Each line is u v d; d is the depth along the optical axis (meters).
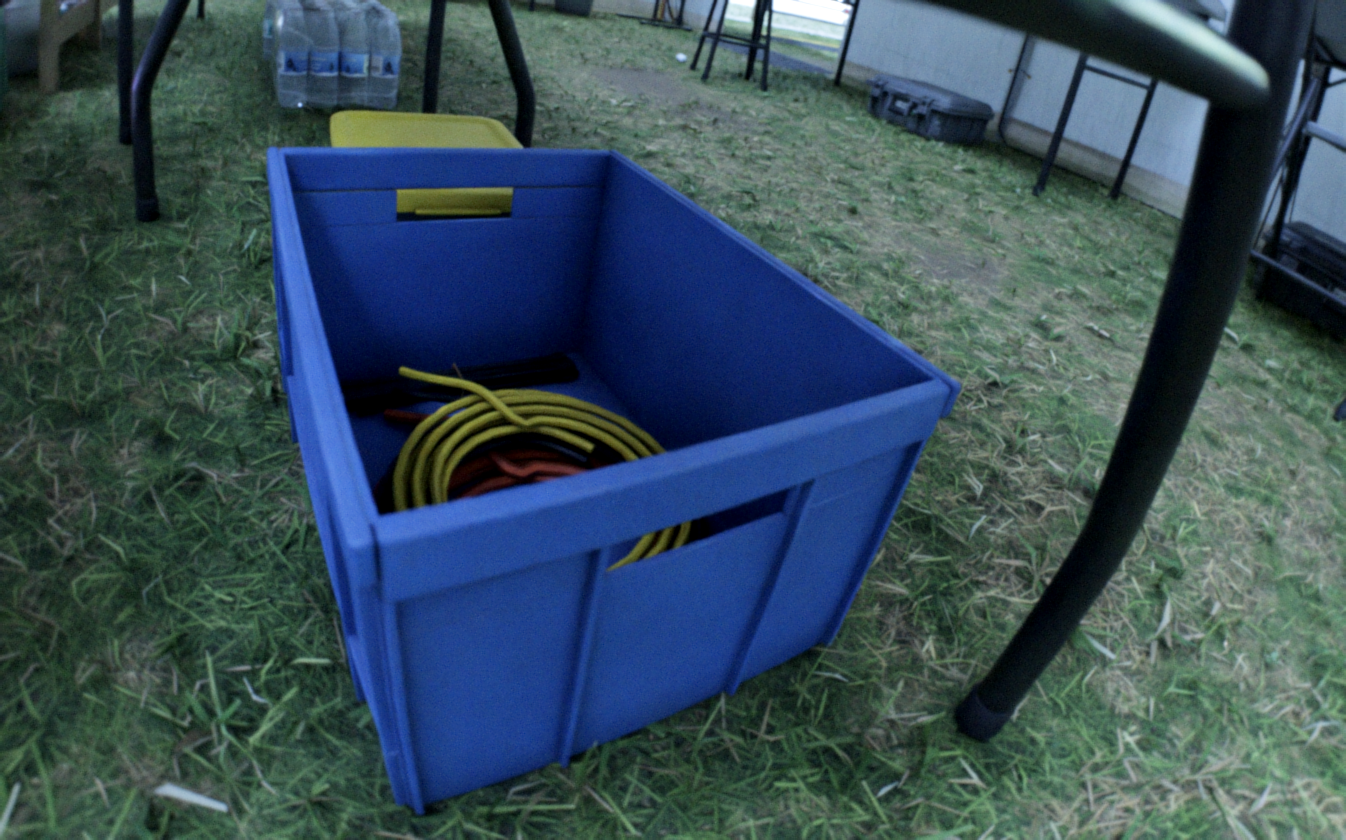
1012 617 0.489
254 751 0.284
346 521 0.198
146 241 0.735
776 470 0.294
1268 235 1.481
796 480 0.307
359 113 0.820
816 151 1.886
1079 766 0.362
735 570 0.331
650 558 0.292
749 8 11.031
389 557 0.200
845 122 2.386
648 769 0.341
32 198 0.751
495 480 0.508
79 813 0.209
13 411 0.427
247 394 0.539
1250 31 0.173
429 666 0.244
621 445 0.503
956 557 0.546
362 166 0.517
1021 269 1.300
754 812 0.325
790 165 1.676
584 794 0.320
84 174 0.832
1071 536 0.590
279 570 0.403
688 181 1.382
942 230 1.431
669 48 3.393
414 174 0.544
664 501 0.261
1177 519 0.633
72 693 0.257
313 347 0.275
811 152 1.861
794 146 1.887
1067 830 0.314
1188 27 0.129
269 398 0.553
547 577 0.256
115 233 0.732
